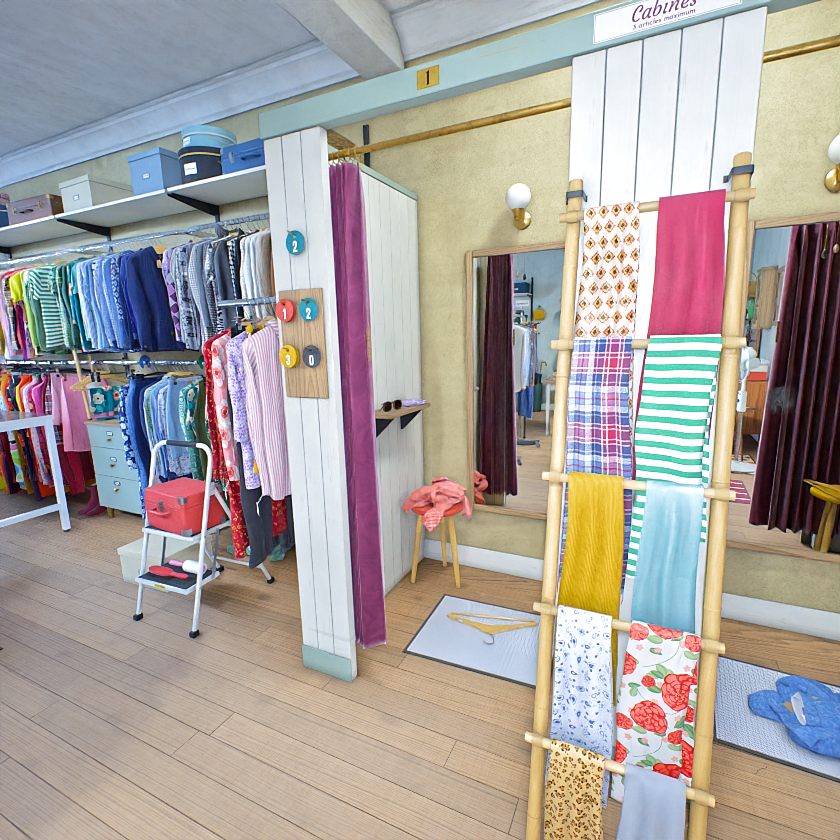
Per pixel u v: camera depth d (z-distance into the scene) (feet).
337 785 4.744
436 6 7.280
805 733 4.952
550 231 7.498
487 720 5.499
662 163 3.691
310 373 5.520
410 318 8.422
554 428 3.863
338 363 5.489
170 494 7.229
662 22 3.507
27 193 13.360
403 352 8.275
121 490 11.536
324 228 5.134
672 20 3.479
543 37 3.865
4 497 14.050
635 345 3.555
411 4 7.345
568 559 3.782
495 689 5.977
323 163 5.036
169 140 10.672
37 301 11.255
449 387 8.740
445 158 8.020
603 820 4.342
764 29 3.294
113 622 7.617
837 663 6.287
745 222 3.330
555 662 3.765
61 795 4.710
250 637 7.143
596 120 3.834
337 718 5.583
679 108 3.582
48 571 9.384
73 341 10.748
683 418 3.457
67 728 5.531
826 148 5.914
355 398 5.637
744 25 3.335
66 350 12.052
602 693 3.683
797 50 3.474
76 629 7.453
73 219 11.192
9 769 5.014
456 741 5.227
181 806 4.569
